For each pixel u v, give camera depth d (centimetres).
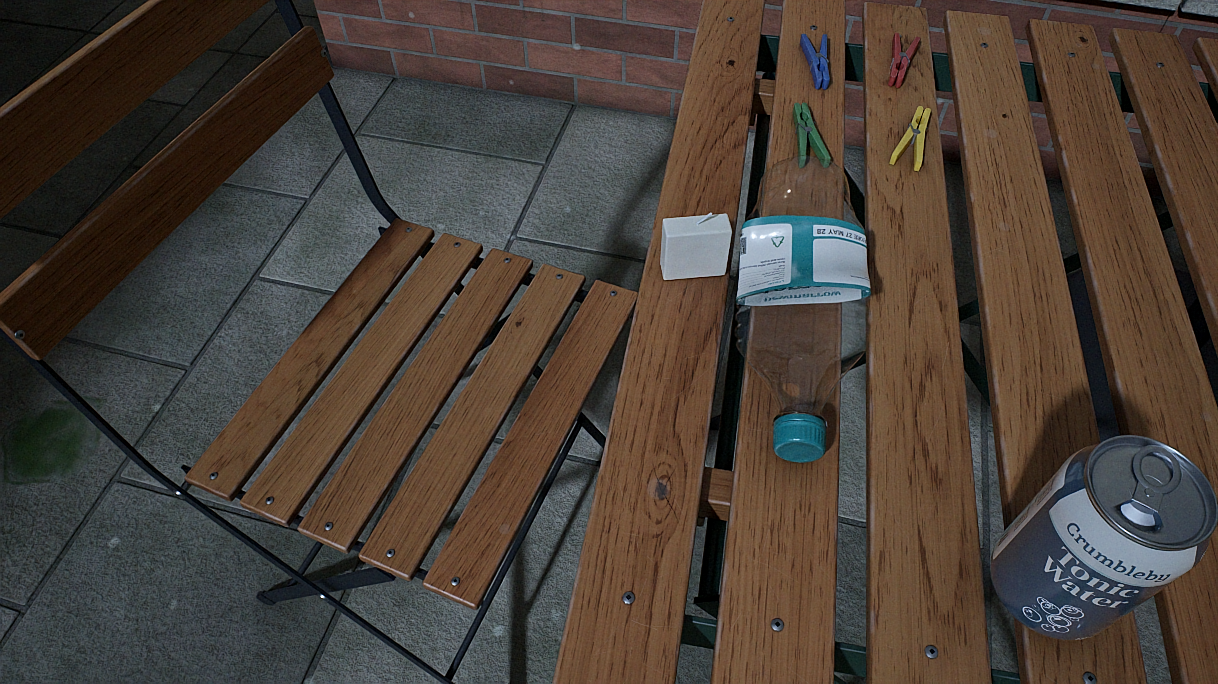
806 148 66.8
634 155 177.0
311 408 84.1
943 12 149.9
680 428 50.4
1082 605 37.7
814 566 44.8
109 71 65.3
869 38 76.7
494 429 82.4
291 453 80.8
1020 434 49.8
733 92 71.6
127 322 149.7
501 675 110.4
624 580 44.5
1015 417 50.6
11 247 162.2
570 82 184.3
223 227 164.8
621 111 186.8
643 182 171.6
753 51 75.5
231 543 122.6
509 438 81.6
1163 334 54.5
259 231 164.0
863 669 45.1
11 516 125.6
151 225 71.6
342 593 117.8
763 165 71.4
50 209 169.1
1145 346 53.9
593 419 135.7
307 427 82.7
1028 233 60.5
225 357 144.4
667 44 170.4
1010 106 70.0
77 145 64.1
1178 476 35.3
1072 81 72.3
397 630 114.3
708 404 51.5
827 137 67.6
